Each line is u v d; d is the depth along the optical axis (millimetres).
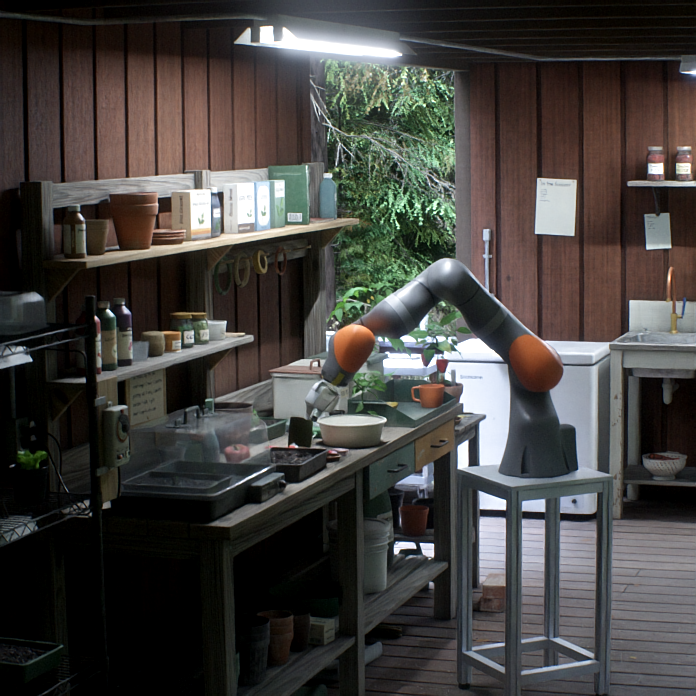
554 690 6377
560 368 6119
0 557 5194
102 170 5726
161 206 6148
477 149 9791
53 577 5291
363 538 6268
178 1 4953
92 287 5686
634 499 9652
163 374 6052
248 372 6923
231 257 6614
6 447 5181
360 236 23847
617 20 6393
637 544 8622
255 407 6872
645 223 9541
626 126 9518
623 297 9638
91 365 4714
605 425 9347
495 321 6102
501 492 6078
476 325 6110
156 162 6115
